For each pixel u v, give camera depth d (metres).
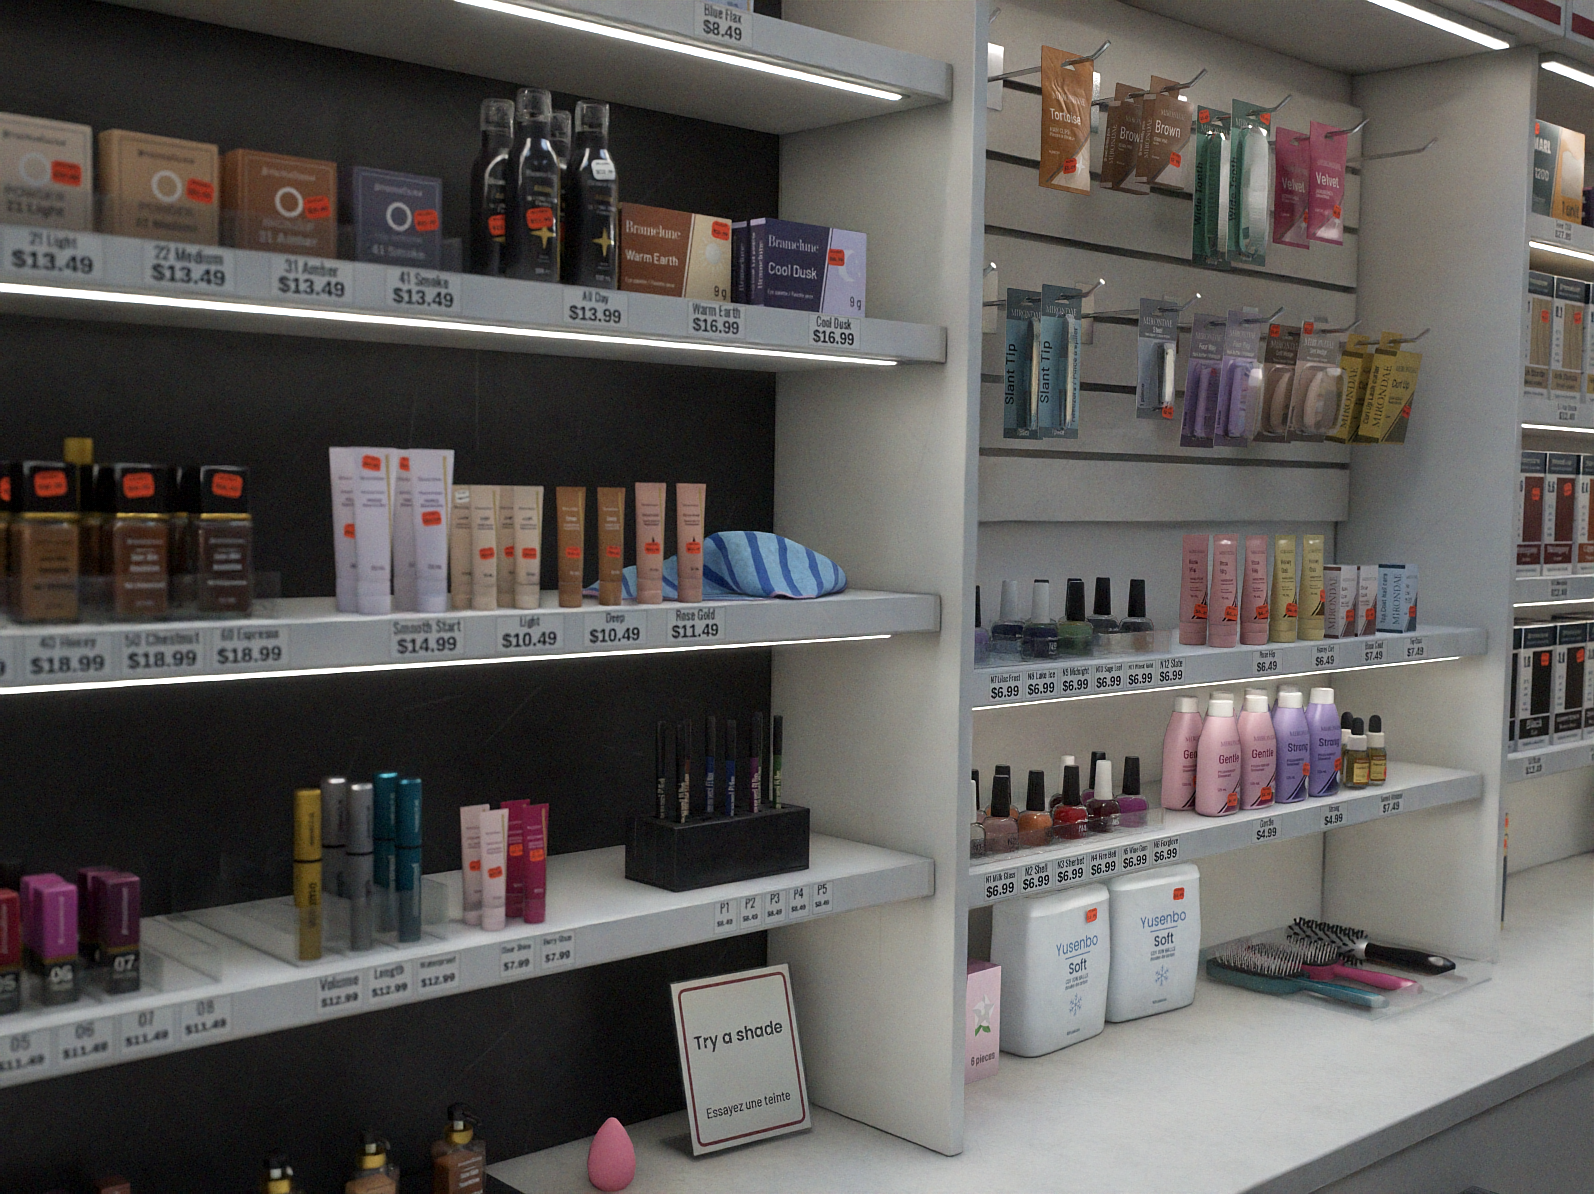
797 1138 1.590
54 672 1.026
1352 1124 1.648
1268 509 2.216
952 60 1.504
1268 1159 1.558
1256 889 2.287
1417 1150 1.742
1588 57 2.207
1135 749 2.094
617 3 1.265
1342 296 2.302
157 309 1.158
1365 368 2.203
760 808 1.488
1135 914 1.948
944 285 1.519
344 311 1.148
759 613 1.391
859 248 1.470
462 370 1.448
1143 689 1.736
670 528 1.603
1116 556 2.047
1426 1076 1.789
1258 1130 1.629
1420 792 2.118
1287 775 1.968
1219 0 1.981
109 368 1.254
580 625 1.276
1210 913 2.220
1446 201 2.234
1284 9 2.013
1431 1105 1.706
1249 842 1.877
